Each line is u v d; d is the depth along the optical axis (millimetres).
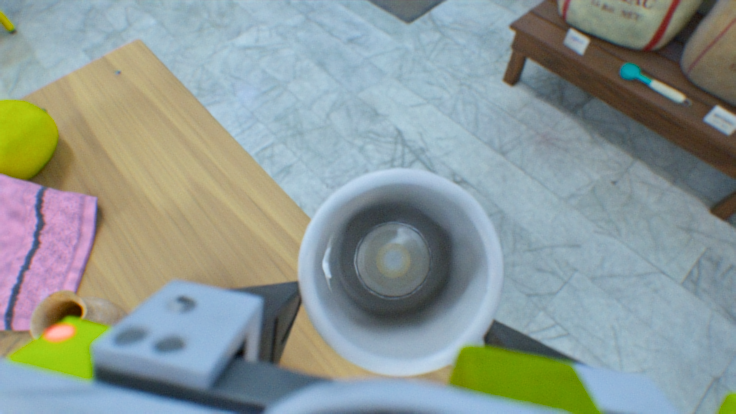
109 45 1784
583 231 1218
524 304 1108
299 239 347
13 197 334
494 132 1434
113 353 68
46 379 65
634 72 1175
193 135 414
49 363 77
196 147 405
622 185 1299
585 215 1246
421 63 1639
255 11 1873
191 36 1792
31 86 1661
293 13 1852
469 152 1391
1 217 334
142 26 1849
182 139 412
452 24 1767
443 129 1449
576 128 1432
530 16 1348
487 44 1688
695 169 1321
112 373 70
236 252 342
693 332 1049
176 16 1879
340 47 1710
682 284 1119
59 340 83
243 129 1484
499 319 1089
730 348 1023
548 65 1337
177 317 81
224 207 367
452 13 1810
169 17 1878
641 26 1144
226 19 1849
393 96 1545
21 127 353
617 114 1460
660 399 82
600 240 1200
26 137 356
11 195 334
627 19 1147
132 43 500
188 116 429
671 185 1292
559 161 1358
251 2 1913
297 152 1417
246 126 1491
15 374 64
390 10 1827
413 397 56
